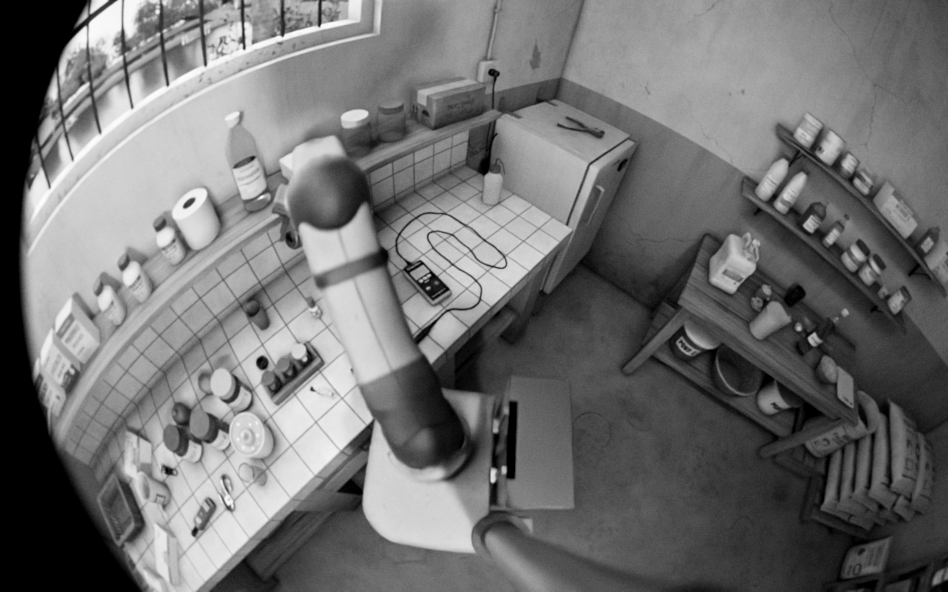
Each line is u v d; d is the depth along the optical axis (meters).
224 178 0.537
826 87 0.957
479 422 0.492
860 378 1.471
